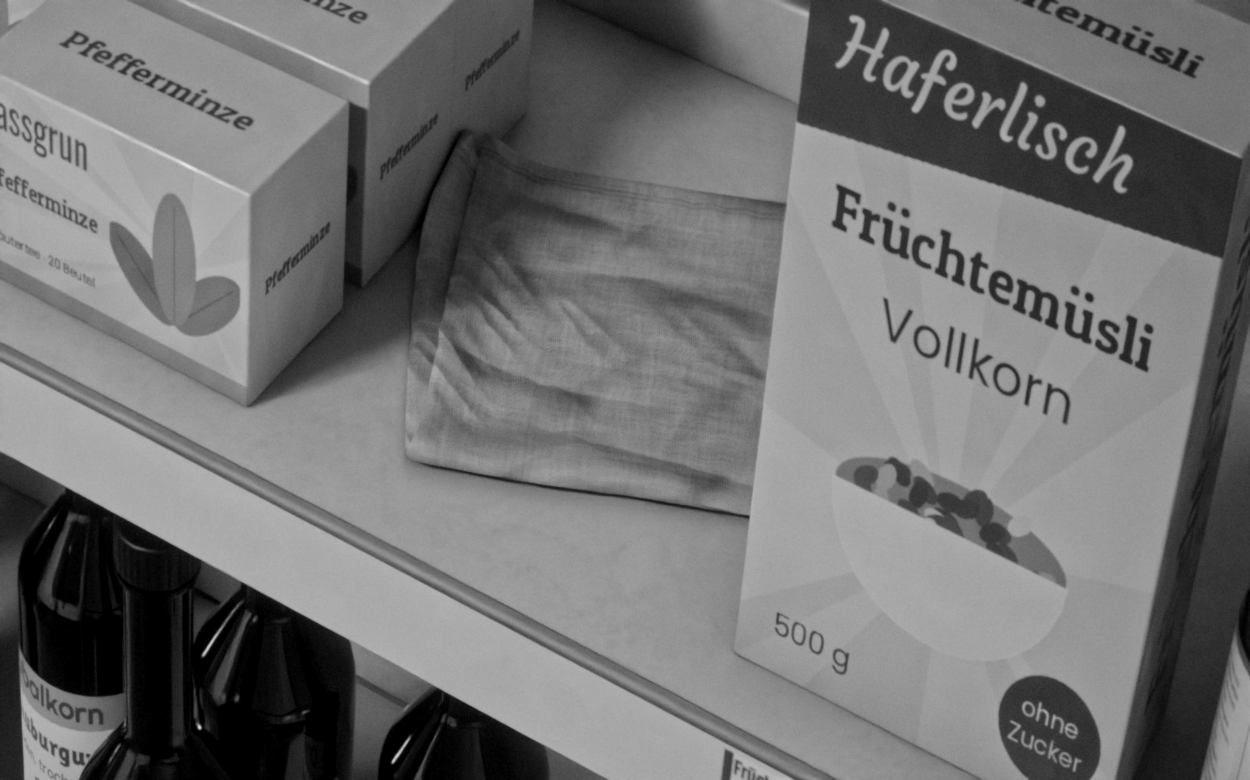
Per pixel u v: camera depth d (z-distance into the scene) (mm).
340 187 1086
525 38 1191
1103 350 876
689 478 1054
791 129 1224
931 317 903
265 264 1054
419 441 1056
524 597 1021
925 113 870
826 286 919
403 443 1071
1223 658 1027
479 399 1081
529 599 1021
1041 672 944
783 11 1220
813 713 994
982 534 931
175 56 1083
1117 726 938
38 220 1093
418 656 1039
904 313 908
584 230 1157
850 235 905
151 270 1072
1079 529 910
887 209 893
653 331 1117
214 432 1068
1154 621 921
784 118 1229
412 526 1041
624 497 1060
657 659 1005
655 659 1005
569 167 1193
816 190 904
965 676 961
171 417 1072
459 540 1038
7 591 1573
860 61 874
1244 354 1146
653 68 1246
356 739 1519
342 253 1105
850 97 882
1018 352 892
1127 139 838
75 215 1080
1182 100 838
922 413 922
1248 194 845
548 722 1020
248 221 1034
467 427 1065
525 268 1138
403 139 1120
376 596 1037
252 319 1059
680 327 1120
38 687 1306
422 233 1145
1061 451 901
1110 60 849
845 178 896
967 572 941
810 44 880
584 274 1138
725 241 1159
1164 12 870
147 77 1073
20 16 1160
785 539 975
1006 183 867
